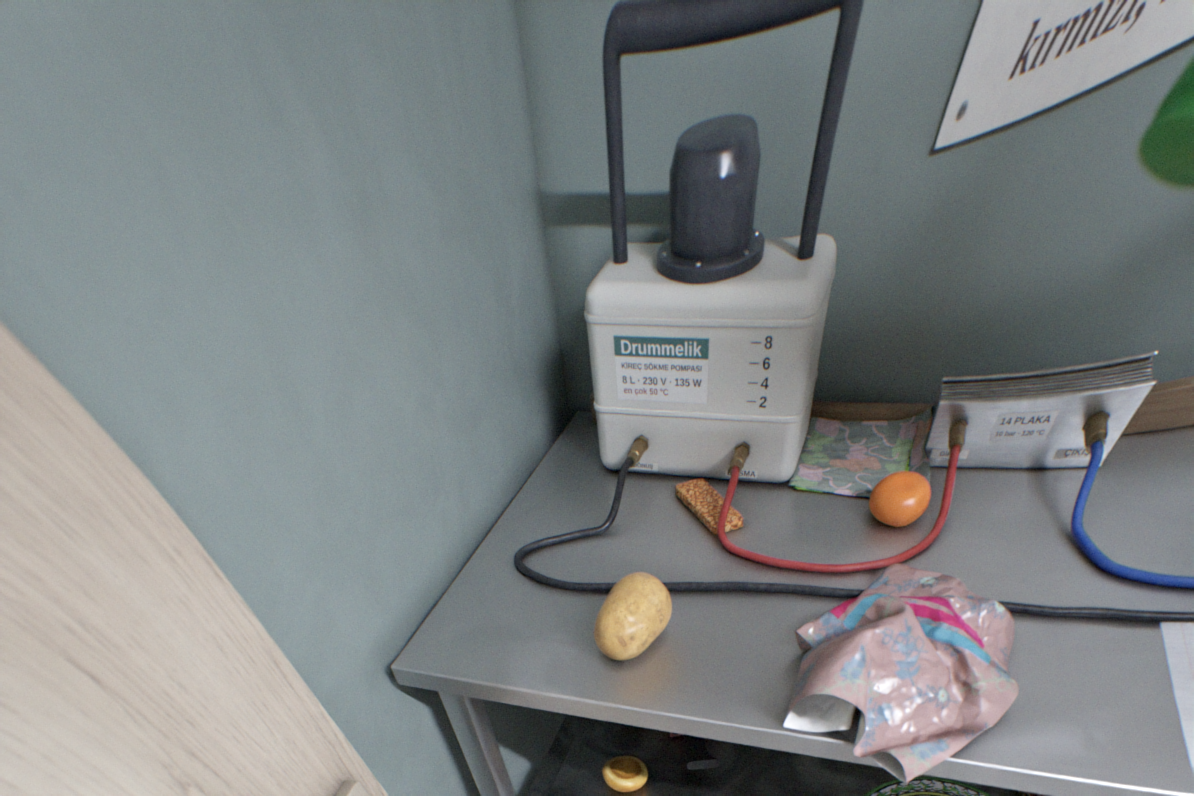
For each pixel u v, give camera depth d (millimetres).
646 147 898
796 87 843
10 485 429
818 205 777
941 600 672
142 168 510
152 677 494
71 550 449
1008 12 799
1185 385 893
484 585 853
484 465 924
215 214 545
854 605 687
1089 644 707
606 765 1129
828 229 896
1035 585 771
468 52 803
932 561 813
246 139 570
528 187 926
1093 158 838
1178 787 594
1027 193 853
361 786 679
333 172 637
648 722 712
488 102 837
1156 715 644
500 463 964
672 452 943
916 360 962
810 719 668
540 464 1031
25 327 453
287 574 632
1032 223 864
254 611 605
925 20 810
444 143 768
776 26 729
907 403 1001
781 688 703
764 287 783
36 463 437
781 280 782
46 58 481
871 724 647
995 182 851
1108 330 910
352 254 656
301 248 607
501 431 951
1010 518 852
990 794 1086
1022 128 831
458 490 875
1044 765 618
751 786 1131
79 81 491
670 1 740
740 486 950
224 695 546
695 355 842
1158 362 925
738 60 845
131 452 494
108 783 476
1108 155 836
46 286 462
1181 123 385
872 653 625
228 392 552
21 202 460
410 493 783
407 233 720
